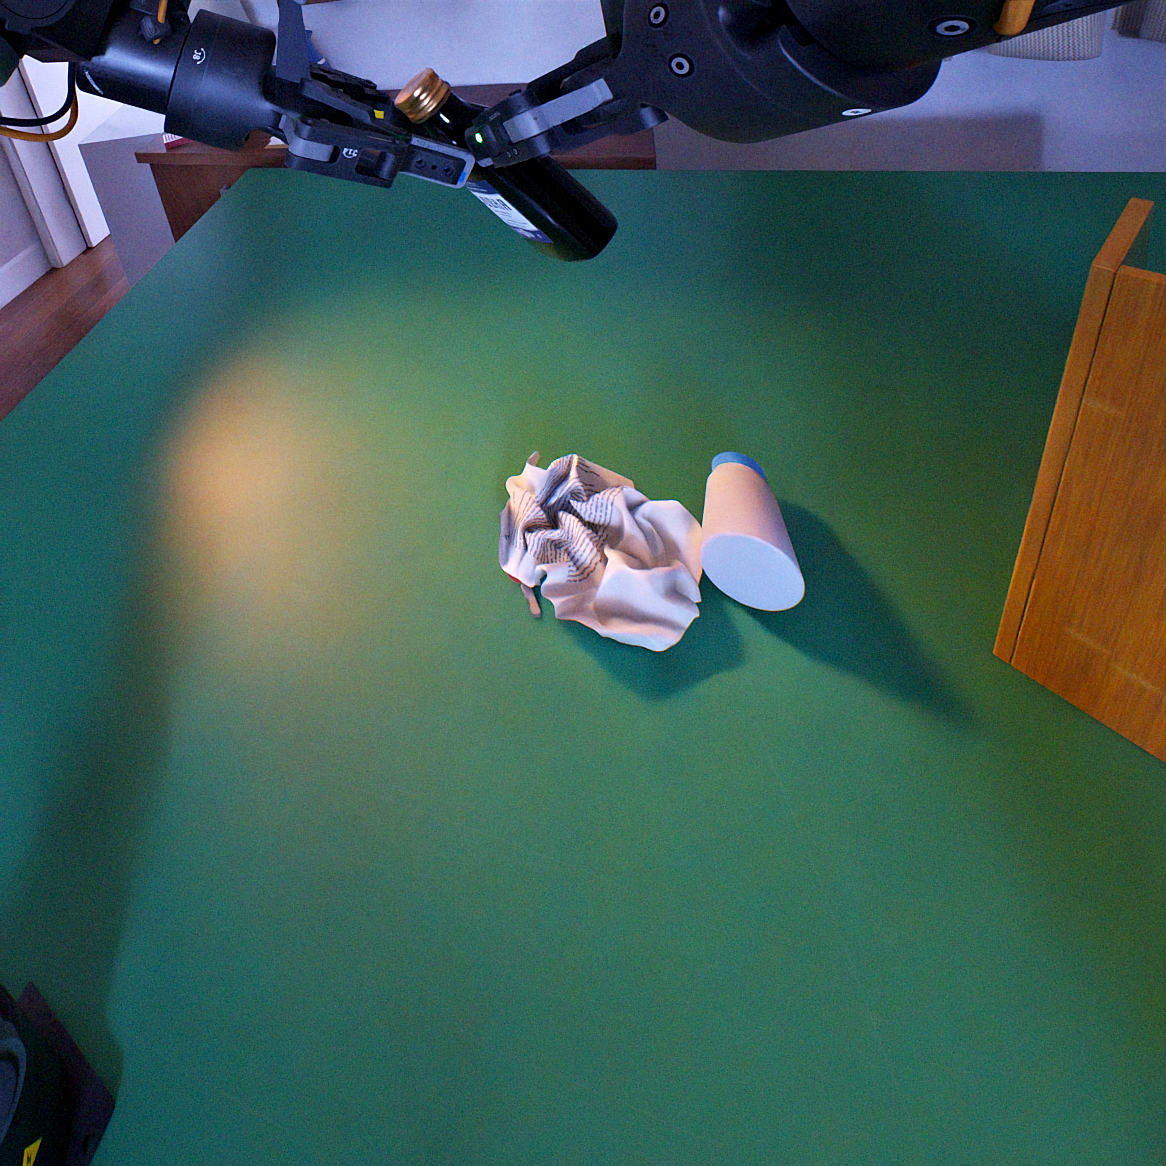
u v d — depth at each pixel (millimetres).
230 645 514
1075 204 755
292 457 670
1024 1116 271
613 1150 284
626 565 471
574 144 260
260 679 487
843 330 663
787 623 446
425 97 349
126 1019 350
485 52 1561
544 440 622
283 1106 314
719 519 466
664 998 317
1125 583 337
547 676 448
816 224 824
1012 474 501
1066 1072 277
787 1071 292
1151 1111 266
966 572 449
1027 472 500
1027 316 629
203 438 721
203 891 389
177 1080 328
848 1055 292
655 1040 307
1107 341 310
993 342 611
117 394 822
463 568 528
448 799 402
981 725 379
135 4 340
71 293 2623
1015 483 495
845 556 475
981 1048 287
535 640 470
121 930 381
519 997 327
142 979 362
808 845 352
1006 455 515
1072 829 337
